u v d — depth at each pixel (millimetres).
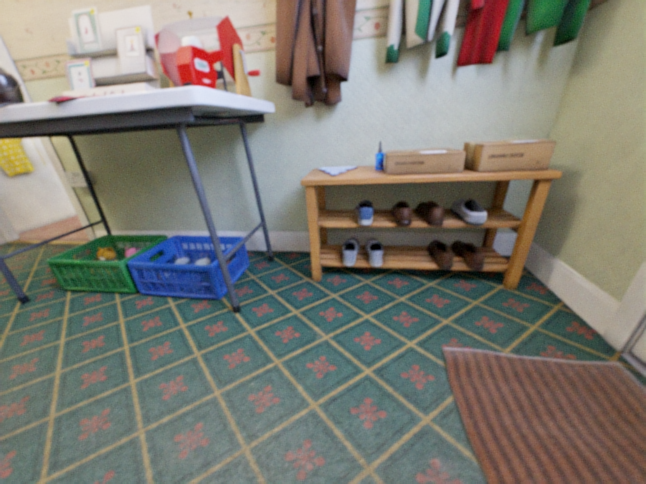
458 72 985
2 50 1222
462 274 1130
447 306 945
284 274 1225
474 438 543
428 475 500
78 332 940
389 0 927
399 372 709
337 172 1008
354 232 1342
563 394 620
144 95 617
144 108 633
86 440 598
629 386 624
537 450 518
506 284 1014
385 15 947
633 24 710
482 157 848
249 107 855
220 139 1249
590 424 558
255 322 930
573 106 910
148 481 519
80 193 1528
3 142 1928
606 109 786
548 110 990
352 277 1164
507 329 826
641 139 685
